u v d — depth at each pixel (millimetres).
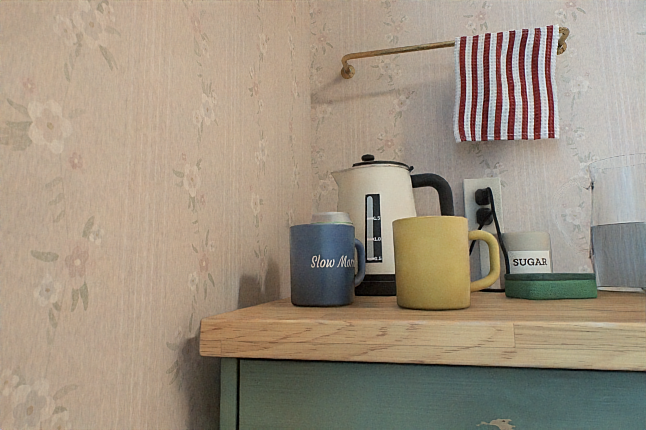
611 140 829
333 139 957
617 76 841
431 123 912
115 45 341
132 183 354
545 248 674
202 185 469
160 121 397
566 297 531
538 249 670
